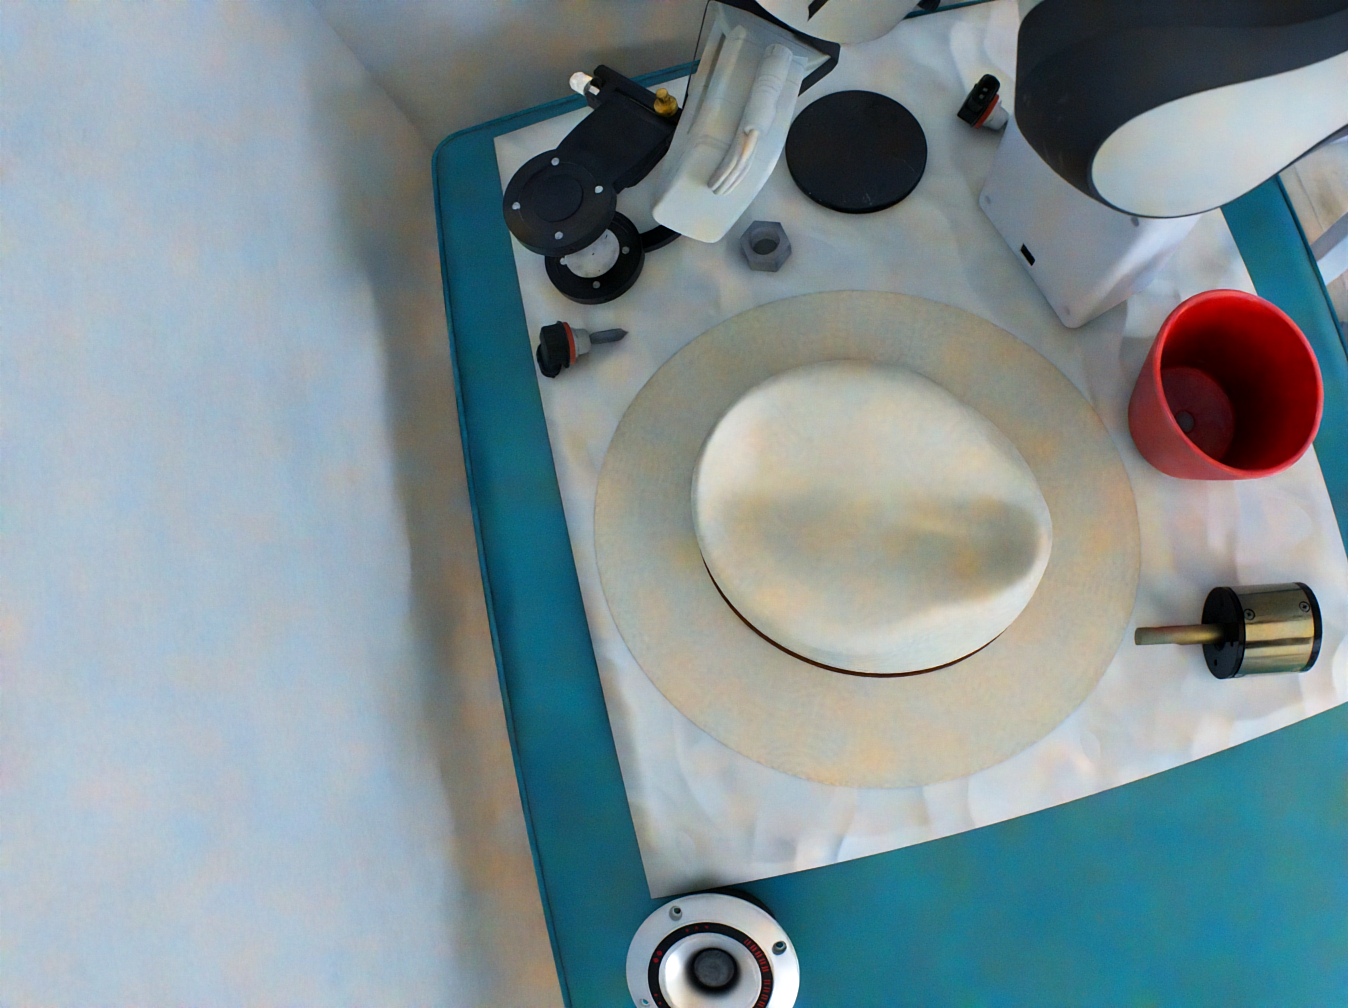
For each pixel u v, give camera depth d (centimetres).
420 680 59.6
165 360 39.5
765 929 44.2
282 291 52.3
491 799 65.8
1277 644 42.1
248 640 41.5
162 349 39.3
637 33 76.0
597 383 58.4
